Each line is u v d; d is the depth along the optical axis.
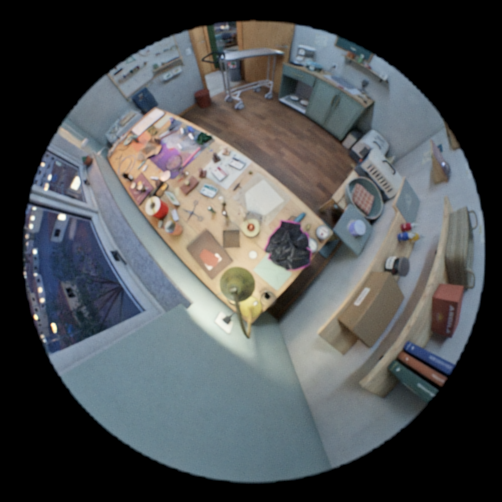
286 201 0.825
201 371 0.302
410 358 0.156
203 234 0.804
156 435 0.071
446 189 0.337
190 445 0.087
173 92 1.132
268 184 0.827
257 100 1.645
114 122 0.848
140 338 0.246
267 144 1.610
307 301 1.249
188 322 0.450
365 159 0.971
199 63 0.860
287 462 0.092
